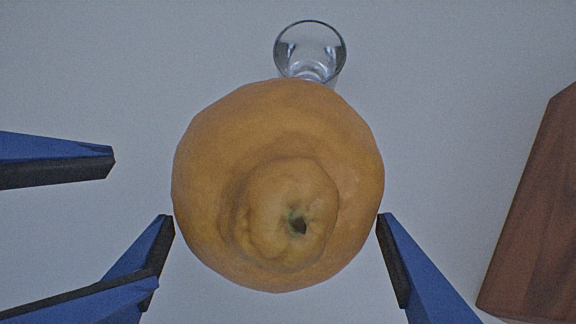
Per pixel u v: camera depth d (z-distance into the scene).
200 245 0.112
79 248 0.330
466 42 0.381
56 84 0.371
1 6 0.394
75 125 0.359
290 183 0.089
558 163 0.293
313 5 0.393
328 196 0.092
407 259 0.107
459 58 0.377
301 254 0.090
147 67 0.375
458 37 0.383
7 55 0.379
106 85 0.370
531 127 0.357
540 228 0.275
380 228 0.124
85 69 0.375
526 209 0.306
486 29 0.385
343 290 0.320
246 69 0.374
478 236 0.331
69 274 0.324
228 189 0.100
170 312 0.316
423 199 0.340
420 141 0.354
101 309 0.073
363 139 0.115
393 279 0.110
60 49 0.381
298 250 0.089
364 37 0.383
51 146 0.083
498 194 0.341
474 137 0.355
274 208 0.087
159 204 0.339
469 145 0.353
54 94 0.368
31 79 0.372
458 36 0.383
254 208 0.088
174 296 0.319
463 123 0.359
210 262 0.114
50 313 0.067
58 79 0.372
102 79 0.372
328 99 0.116
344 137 0.108
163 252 0.117
